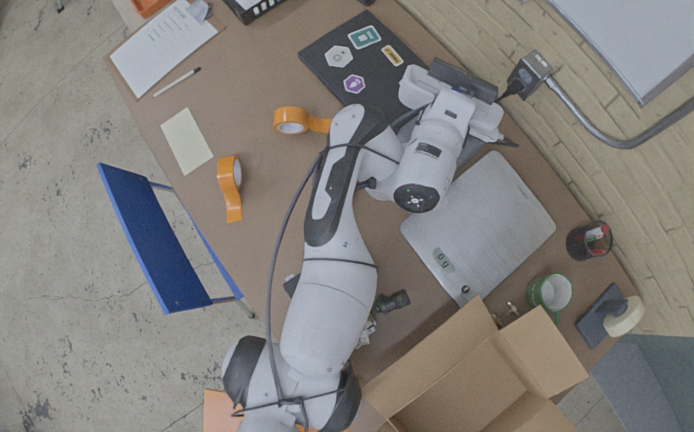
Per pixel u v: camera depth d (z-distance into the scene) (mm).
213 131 978
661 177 634
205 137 976
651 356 1467
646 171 668
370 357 878
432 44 1012
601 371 1537
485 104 751
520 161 951
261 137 972
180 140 976
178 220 1699
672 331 835
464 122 666
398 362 708
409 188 629
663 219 689
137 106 1000
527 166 948
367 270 595
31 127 1818
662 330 881
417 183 622
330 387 572
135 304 1637
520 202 910
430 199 637
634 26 471
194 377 1579
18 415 1524
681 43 407
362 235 926
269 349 575
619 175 755
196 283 1033
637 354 1541
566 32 637
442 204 913
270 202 943
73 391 1560
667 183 626
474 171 925
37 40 1941
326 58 984
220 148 970
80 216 1714
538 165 948
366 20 1004
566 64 698
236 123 981
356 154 626
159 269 908
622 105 628
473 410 846
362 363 876
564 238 915
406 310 895
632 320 724
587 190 898
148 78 1011
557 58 709
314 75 999
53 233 1702
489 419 840
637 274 881
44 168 1767
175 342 1606
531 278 900
